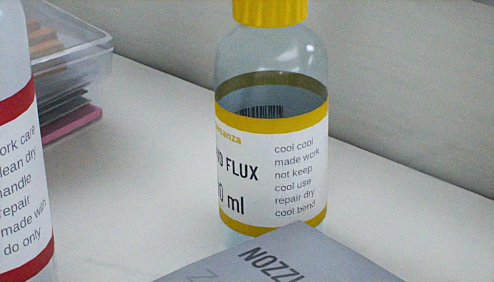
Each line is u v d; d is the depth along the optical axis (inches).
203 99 25.00
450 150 21.31
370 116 22.48
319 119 17.80
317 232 16.73
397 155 22.35
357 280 15.53
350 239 19.68
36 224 16.86
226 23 24.49
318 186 18.39
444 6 20.12
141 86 25.71
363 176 21.69
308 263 15.96
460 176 21.37
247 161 17.83
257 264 15.96
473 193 20.99
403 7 20.81
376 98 22.17
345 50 22.28
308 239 16.56
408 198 20.90
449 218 20.21
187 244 19.67
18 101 15.82
